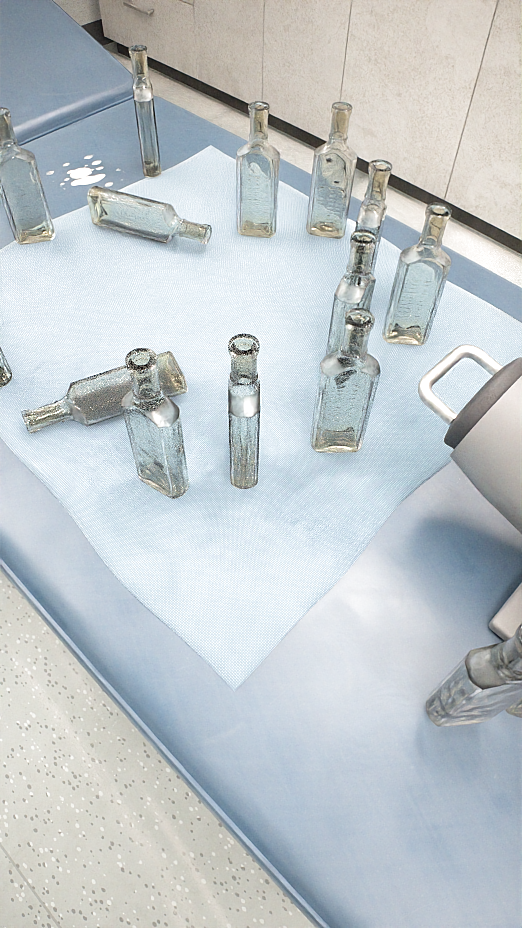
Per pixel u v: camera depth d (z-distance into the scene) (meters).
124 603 0.494
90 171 0.839
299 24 1.925
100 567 0.511
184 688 0.458
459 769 0.427
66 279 0.711
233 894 0.980
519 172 1.718
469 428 0.436
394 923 0.378
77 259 0.732
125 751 1.101
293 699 0.454
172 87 2.519
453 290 0.714
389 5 1.687
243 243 0.754
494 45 1.558
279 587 0.502
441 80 1.716
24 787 1.062
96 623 0.485
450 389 0.626
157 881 0.988
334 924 0.385
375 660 0.470
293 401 0.614
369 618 0.489
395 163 1.991
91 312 0.680
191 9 2.193
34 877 0.985
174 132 0.906
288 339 0.663
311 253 0.746
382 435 0.591
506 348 0.661
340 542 0.525
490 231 1.962
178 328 0.669
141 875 0.992
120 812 1.045
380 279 0.721
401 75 1.792
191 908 0.968
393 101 1.862
